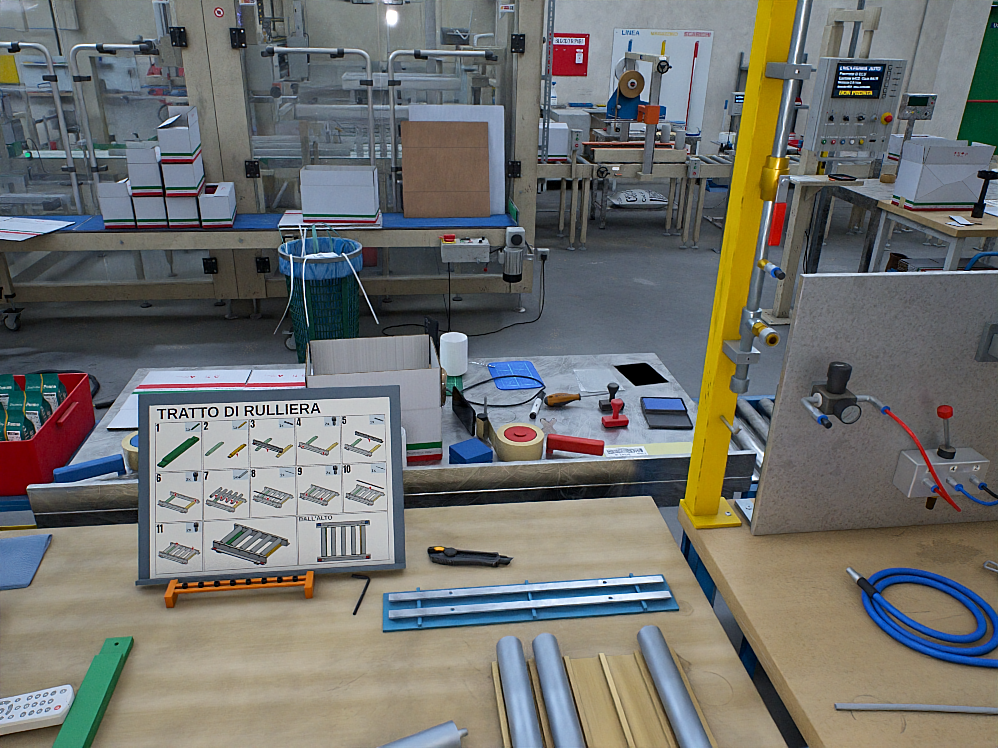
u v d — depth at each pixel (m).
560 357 2.272
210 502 1.344
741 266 1.249
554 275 5.841
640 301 5.334
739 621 1.249
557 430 1.864
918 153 4.147
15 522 2.876
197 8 4.100
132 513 1.536
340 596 1.312
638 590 1.325
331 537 1.363
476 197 4.511
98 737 1.047
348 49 4.221
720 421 1.370
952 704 1.067
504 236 4.332
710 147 9.216
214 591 1.317
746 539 1.401
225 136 4.384
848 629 1.196
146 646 1.199
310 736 1.055
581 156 6.659
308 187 4.141
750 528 1.432
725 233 1.266
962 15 8.476
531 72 4.447
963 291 1.251
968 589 1.271
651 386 2.103
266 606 1.286
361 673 1.159
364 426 1.388
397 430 1.395
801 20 1.048
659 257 6.359
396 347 1.801
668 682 1.097
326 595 1.314
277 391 1.376
